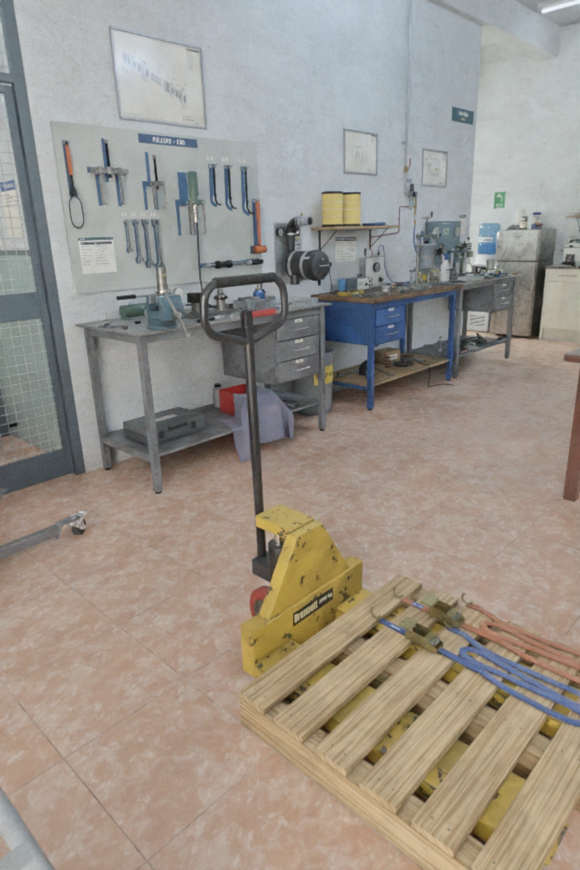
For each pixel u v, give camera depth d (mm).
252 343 1815
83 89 3055
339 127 4478
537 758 1423
